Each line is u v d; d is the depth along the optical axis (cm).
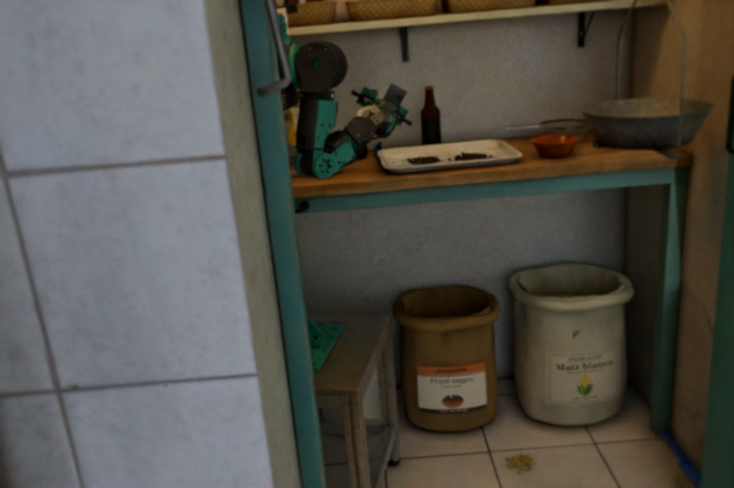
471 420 215.9
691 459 196.5
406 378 218.4
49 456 35.8
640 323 225.9
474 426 217.4
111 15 29.1
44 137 30.6
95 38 29.3
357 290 237.7
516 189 184.2
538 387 213.3
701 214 178.8
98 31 29.2
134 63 29.7
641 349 226.9
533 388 214.8
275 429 38.8
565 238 233.2
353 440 161.9
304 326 44.4
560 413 213.5
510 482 194.4
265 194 41.6
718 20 162.9
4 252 32.2
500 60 214.4
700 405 188.2
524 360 216.3
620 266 236.8
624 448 204.7
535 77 216.2
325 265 234.6
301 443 47.1
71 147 30.8
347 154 159.3
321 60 149.6
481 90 217.2
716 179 169.8
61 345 33.8
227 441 35.7
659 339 200.2
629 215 227.8
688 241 187.3
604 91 218.0
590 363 207.1
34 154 30.8
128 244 32.2
